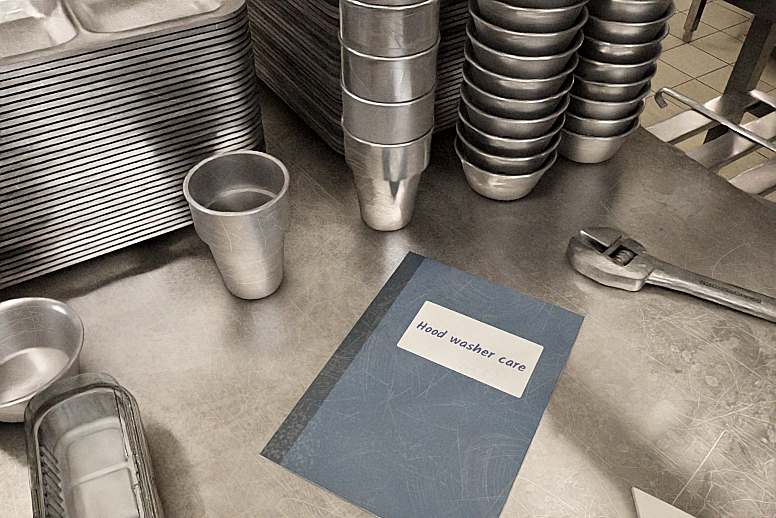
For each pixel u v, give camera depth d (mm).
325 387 466
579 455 435
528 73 515
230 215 445
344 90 492
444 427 446
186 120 498
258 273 500
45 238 498
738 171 2115
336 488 415
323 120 629
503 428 446
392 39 446
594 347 497
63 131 456
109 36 439
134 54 449
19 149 448
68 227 502
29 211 478
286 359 485
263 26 664
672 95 1238
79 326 452
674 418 456
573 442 442
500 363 483
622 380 477
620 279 532
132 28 447
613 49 560
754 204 616
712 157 1110
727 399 467
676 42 2710
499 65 516
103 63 444
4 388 460
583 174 643
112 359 482
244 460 429
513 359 486
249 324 507
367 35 447
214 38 471
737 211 609
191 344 493
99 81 448
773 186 1060
